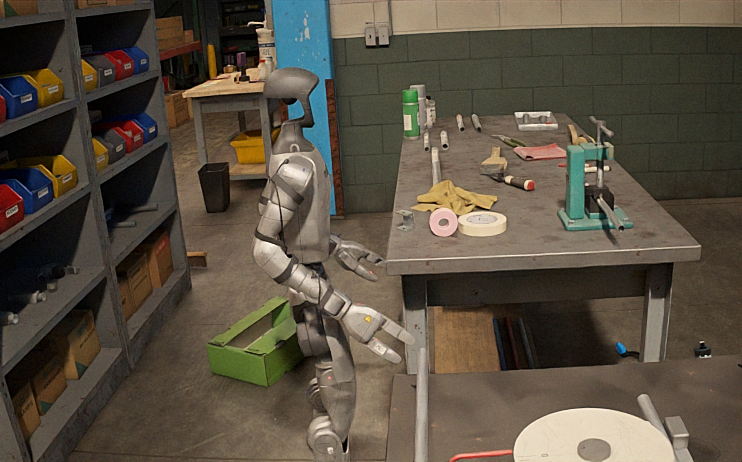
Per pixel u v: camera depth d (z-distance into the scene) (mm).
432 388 1137
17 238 2208
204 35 15511
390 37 4637
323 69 4615
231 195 5706
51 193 2505
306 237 1764
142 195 3771
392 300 3598
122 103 3621
